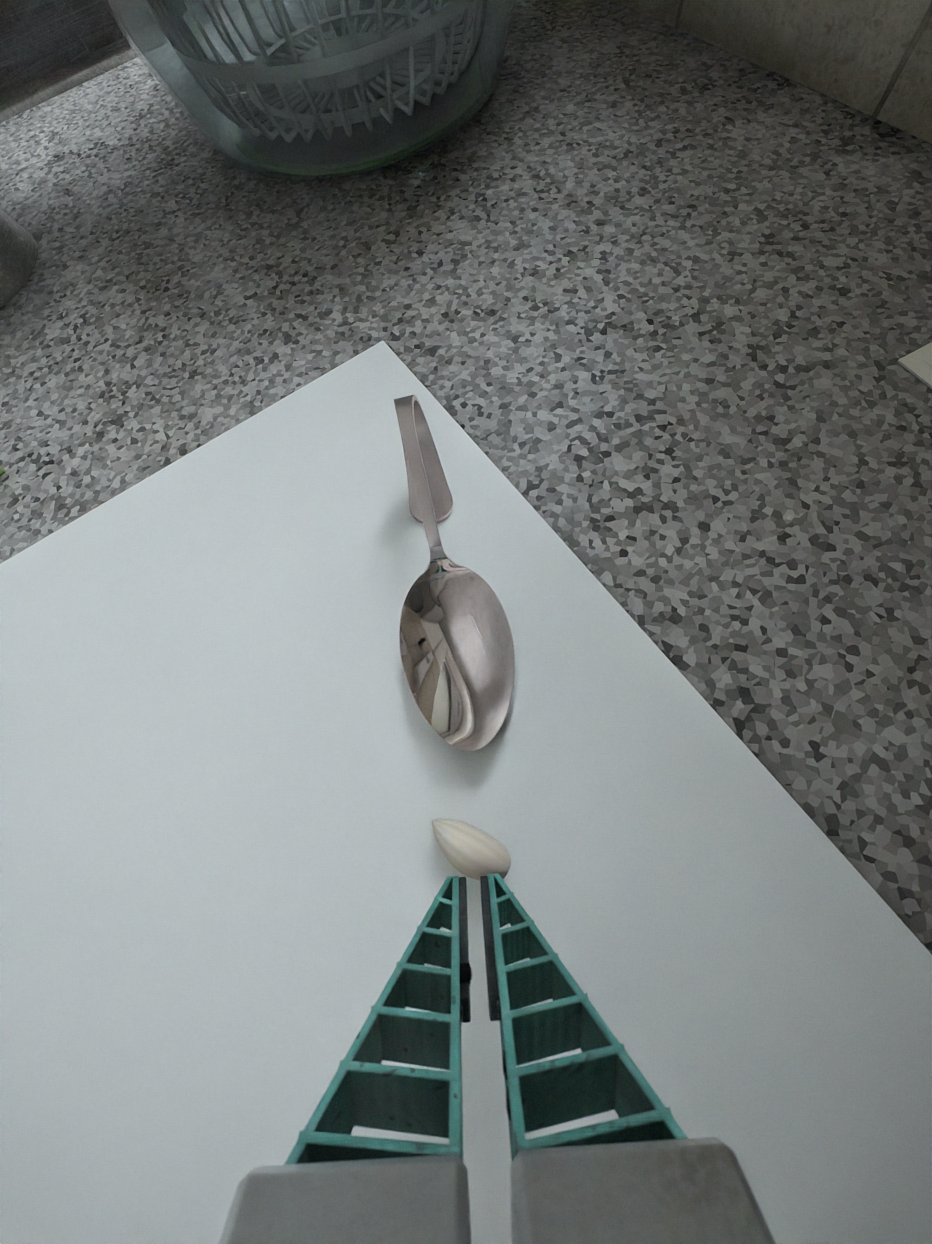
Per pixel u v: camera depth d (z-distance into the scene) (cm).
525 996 9.0
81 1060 12.9
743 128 24.0
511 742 14.5
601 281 21.3
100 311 24.7
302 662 16.2
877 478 16.5
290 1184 5.6
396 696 15.4
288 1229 5.2
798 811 13.0
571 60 28.0
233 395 21.4
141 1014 13.1
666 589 16.0
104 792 15.4
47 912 14.3
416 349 21.1
